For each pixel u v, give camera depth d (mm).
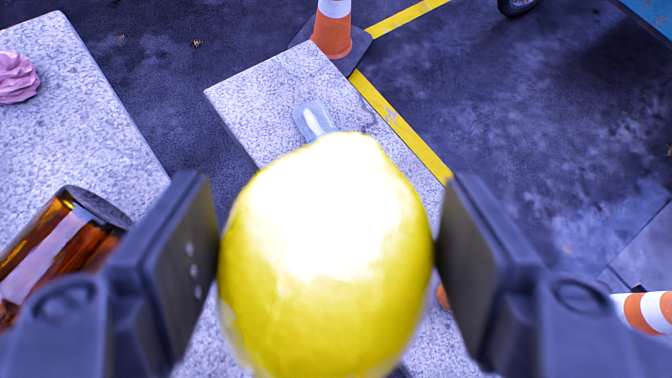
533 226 1274
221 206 1195
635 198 1359
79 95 487
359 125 857
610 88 1568
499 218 81
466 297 88
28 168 440
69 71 500
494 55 1579
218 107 840
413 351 672
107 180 444
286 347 88
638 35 1722
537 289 74
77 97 485
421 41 1571
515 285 71
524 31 1657
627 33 1719
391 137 852
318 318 86
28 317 58
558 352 55
